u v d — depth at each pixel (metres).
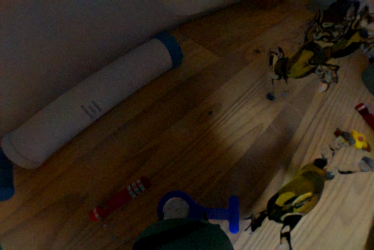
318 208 0.155
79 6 0.177
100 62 0.260
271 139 0.198
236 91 0.236
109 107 0.200
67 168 0.181
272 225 0.150
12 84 0.175
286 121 0.211
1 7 0.121
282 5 0.364
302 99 0.229
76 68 0.234
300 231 0.145
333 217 0.149
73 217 0.153
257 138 0.199
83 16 0.190
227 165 0.184
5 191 0.128
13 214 0.150
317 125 0.207
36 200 0.160
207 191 0.170
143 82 0.216
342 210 0.151
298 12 0.380
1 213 0.149
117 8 0.215
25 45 0.160
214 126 0.208
